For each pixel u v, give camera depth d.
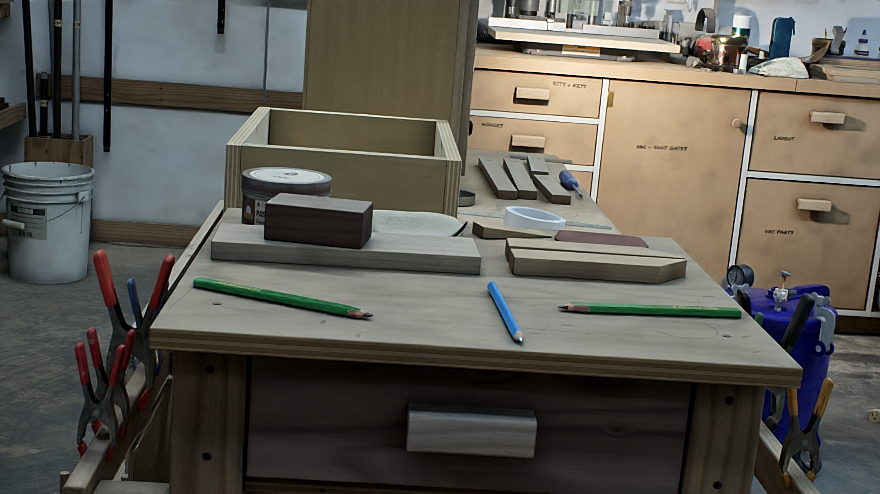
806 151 4.122
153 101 4.652
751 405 1.076
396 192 1.571
